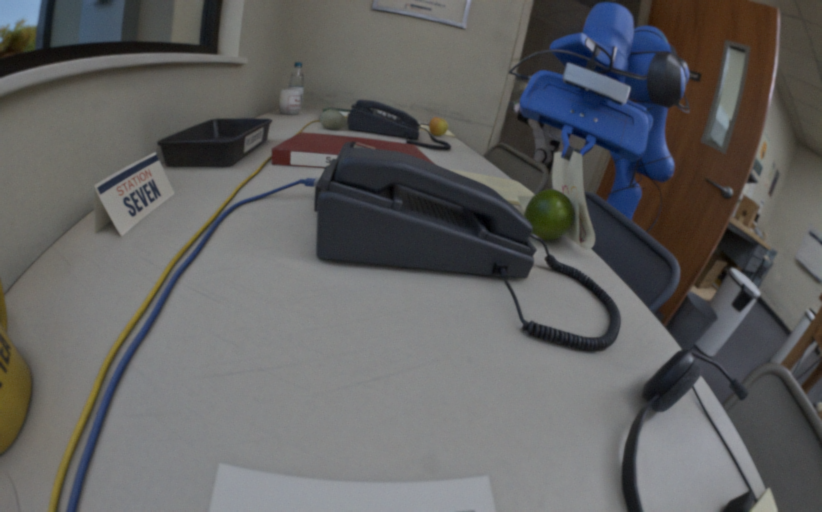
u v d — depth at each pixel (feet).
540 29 12.803
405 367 0.610
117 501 0.221
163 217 0.909
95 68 0.641
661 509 0.328
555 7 9.901
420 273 0.910
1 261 0.378
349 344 0.635
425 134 3.260
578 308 0.900
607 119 1.075
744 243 4.883
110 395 0.355
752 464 0.335
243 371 0.516
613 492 0.386
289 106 3.131
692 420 0.521
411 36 3.814
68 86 0.557
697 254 3.467
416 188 0.791
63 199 0.715
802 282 5.423
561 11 10.098
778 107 4.081
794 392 0.539
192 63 1.534
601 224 2.277
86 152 0.809
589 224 1.140
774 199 6.832
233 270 0.757
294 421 0.460
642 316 0.928
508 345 0.713
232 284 0.711
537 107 1.208
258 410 0.458
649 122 1.019
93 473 0.232
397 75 4.172
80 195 0.827
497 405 0.559
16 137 0.361
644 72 1.037
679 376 0.477
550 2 9.539
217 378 0.486
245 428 0.423
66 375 0.337
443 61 4.098
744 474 0.313
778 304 6.932
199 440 0.376
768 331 5.992
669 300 4.010
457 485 0.407
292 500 0.341
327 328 0.661
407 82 4.256
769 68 1.388
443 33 3.819
